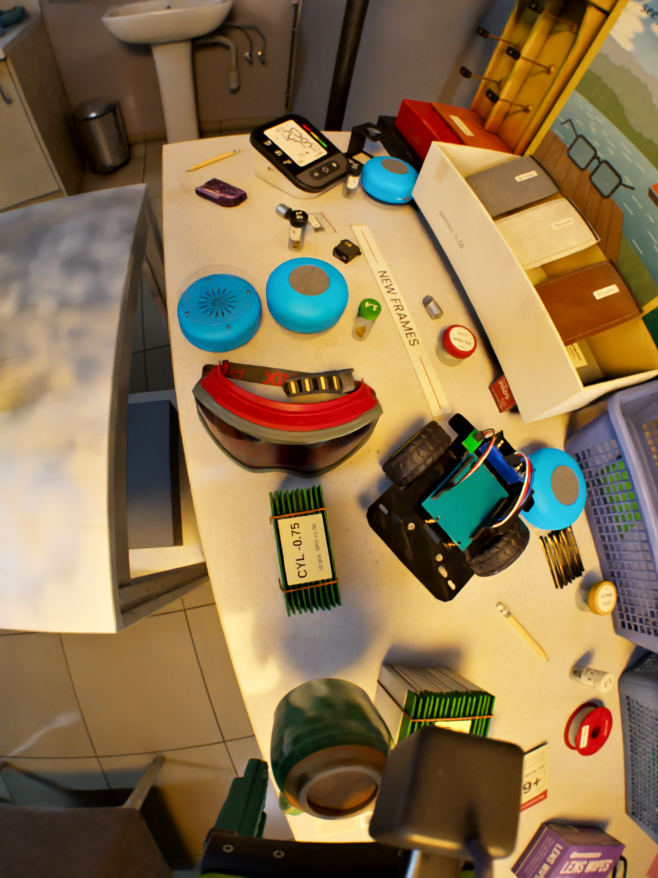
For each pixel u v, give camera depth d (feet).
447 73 1.881
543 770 0.867
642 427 1.328
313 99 4.376
